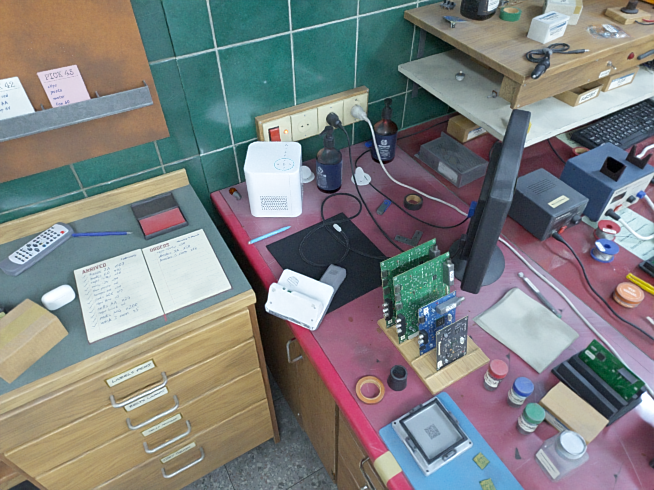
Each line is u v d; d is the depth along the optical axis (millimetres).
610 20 1273
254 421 1444
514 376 984
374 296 1128
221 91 1212
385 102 1363
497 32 1229
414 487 834
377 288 1145
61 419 992
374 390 962
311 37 1244
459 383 973
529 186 1262
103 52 1010
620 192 1242
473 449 879
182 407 1194
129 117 1124
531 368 997
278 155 1264
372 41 1349
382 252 1228
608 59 1204
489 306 1108
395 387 955
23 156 1062
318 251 1226
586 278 1160
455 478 845
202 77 1164
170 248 1142
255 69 1221
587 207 1301
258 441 1549
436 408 914
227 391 1255
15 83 963
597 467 862
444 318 983
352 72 1381
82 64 1005
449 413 899
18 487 1394
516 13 1265
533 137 1174
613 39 1192
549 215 1191
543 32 1168
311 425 1498
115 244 1165
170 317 1015
